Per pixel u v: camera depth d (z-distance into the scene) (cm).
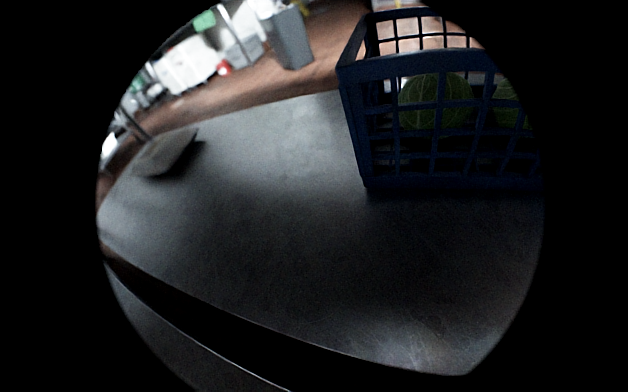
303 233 39.7
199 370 29.8
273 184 51.3
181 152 78.5
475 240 28.7
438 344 23.0
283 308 32.4
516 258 24.9
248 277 37.9
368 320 27.6
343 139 52.7
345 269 33.0
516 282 23.2
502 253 26.2
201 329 60.6
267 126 71.1
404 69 20.8
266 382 26.4
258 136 68.9
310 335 28.8
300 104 72.9
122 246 60.7
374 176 37.7
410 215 34.7
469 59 17.6
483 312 23.1
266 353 50.9
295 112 70.3
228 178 59.9
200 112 199.5
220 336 57.4
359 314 28.4
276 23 137.9
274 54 245.0
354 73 22.8
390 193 38.6
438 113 24.2
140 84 329.2
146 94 396.6
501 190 31.3
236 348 53.9
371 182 39.3
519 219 27.6
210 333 58.9
